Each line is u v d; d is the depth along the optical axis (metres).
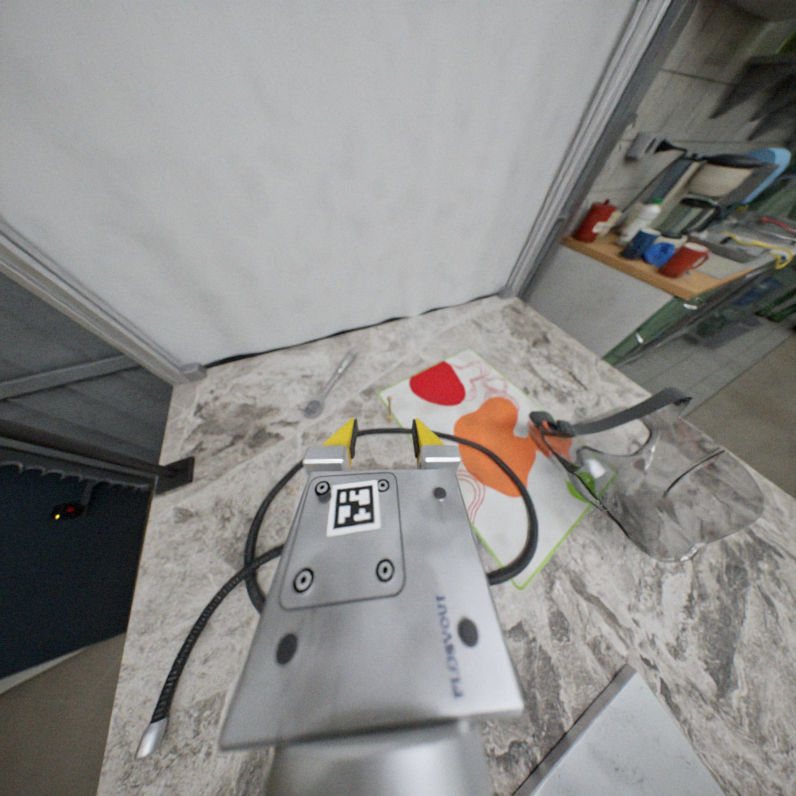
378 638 0.062
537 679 0.303
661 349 1.954
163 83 0.287
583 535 0.410
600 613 0.346
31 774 0.640
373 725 0.051
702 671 0.314
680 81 0.746
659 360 1.863
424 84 0.388
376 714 0.052
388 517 0.090
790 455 1.374
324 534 0.083
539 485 0.458
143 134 0.313
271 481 0.443
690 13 0.574
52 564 0.703
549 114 0.513
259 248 0.463
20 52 0.247
